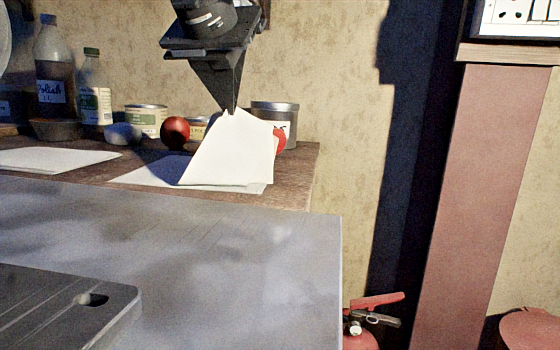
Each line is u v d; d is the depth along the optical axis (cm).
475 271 68.7
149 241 20.0
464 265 68.7
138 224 22.4
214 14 31.5
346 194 89.8
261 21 36.8
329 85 83.2
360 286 96.3
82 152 51.1
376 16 77.7
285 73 83.9
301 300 15.2
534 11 49.3
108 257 17.8
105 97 77.9
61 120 68.3
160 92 89.8
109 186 36.9
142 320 13.1
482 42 56.3
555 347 70.1
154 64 88.0
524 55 55.9
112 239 20.0
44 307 12.1
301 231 23.1
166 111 77.8
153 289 15.2
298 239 21.8
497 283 90.3
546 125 78.6
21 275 14.0
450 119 80.1
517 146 61.3
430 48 77.8
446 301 71.3
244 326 13.2
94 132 78.8
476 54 56.8
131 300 12.8
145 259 17.9
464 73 59.5
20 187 28.6
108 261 17.4
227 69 36.0
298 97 85.0
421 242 89.1
